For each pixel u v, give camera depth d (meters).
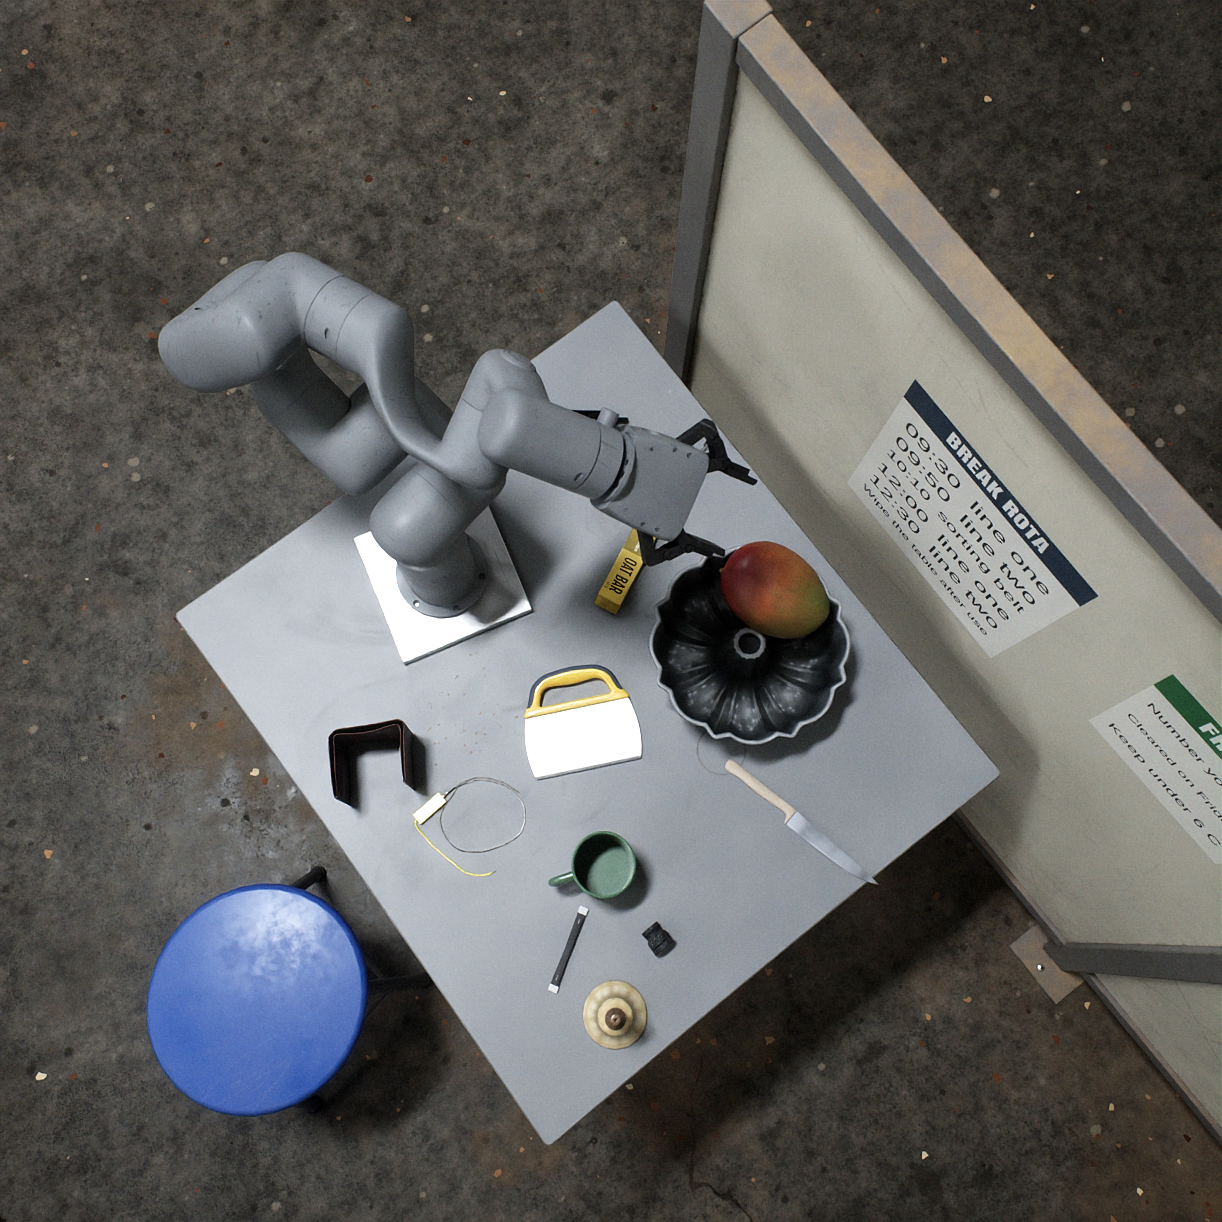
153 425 2.826
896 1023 2.603
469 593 1.988
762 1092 2.576
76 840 2.658
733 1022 2.600
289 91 2.978
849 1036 2.597
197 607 2.005
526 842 1.941
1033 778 2.122
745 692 1.975
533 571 2.020
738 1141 2.559
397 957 2.618
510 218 2.926
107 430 2.823
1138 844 1.936
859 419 1.814
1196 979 2.042
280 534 2.782
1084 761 1.907
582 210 2.931
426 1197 2.536
